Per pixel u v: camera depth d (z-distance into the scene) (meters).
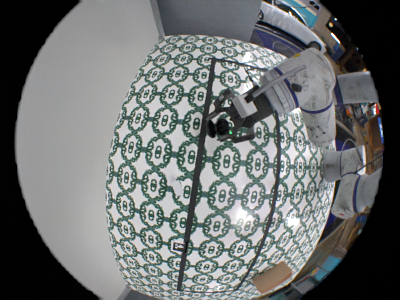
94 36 0.136
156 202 0.359
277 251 0.288
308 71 0.107
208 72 0.470
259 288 0.149
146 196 0.363
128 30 0.271
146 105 0.437
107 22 0.141
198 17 0.491
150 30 0.418
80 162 0.235
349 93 0.078
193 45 0.524
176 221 0.344
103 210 0.323
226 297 0.196
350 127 1.284
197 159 0.390
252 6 0.302
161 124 0.418
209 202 0.359
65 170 0.166
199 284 0.253
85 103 0.231
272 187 0.364
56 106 0.115
